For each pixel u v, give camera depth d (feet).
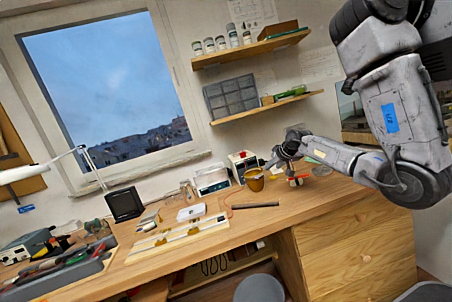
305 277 2.429
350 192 2.173
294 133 1.943
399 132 1.085
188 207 2.899
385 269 2.669
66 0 3.166
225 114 3.910
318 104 4.282
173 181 3.986
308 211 2.095
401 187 1.102
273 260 4.558
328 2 3.921
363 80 1.164
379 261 2.620
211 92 3.784
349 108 4.424
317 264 2.427
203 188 3.254
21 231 3.619
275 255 3.751
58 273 1.921
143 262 2.020
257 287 3.592
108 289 1.830
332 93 4.297
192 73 3.682
